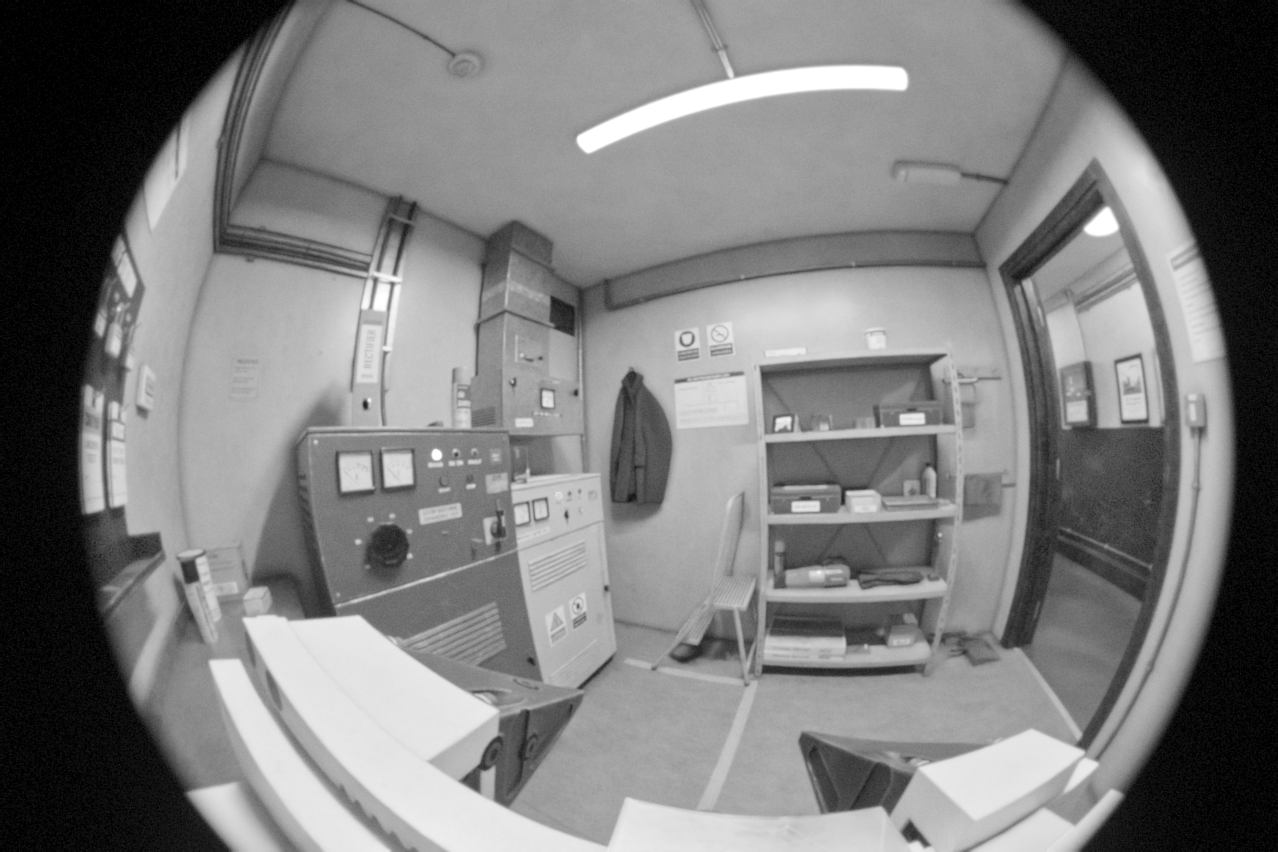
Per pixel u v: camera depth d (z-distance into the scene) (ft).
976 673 2.830
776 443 5.546
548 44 1.320
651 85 2.041
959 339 3.952
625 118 2.417
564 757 3.032
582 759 3.026
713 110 2.405
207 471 1.078
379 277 2.863
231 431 1.377
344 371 2.704
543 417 4.471
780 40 1.264
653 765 2.951
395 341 3.337
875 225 4.241
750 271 5.544
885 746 0.166
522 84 1.767
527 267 4.586
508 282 4.246
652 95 2.190
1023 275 2.557
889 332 4.556
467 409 3.013
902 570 4.433
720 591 5.215
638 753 3.176
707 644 5.893
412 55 0.855
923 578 3.743
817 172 3.271
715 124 2.634
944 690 2.877
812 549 5.312
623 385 6.552
